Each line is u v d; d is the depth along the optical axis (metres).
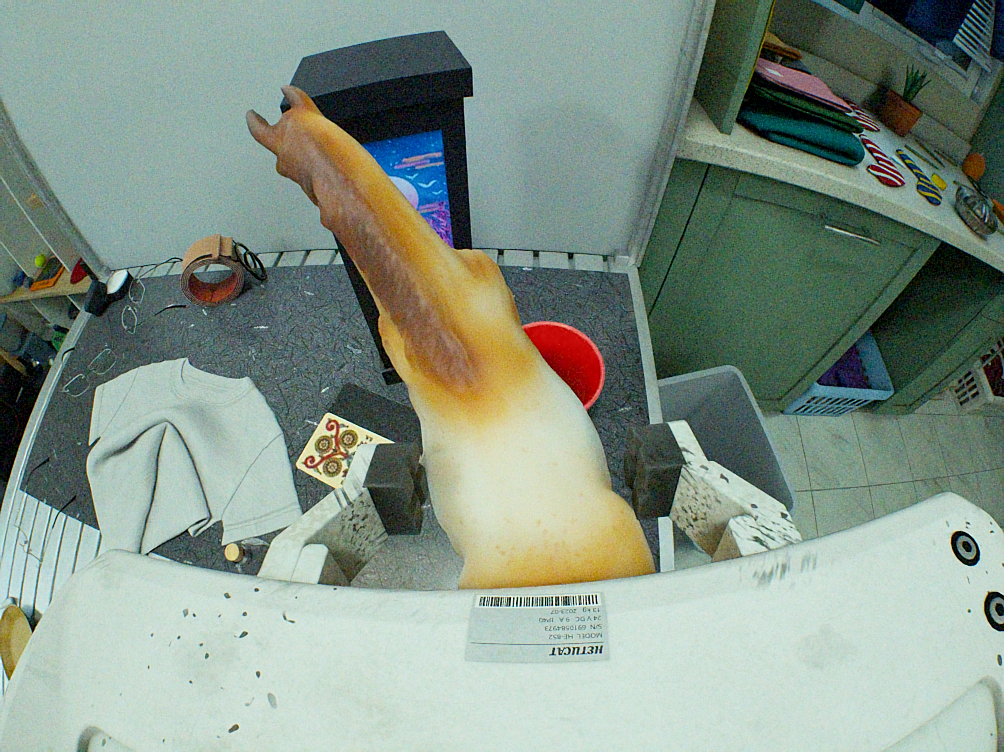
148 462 0.395
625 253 0.588
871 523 0.053
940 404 1.275
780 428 1.244
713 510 0.079
